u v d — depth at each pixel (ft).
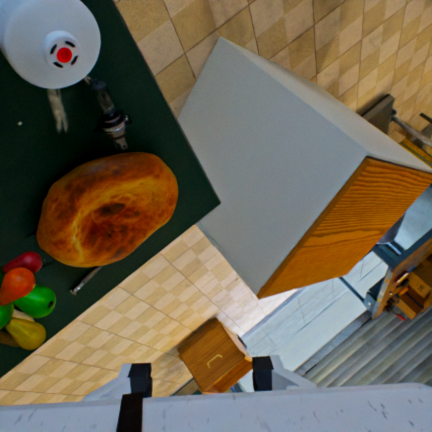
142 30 4.448
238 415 0.499
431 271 10.569
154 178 1.924
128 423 0.462
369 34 6.971
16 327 1.206
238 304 12.684
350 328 14.212
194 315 11.138
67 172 1.772
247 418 0.493
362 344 13.949
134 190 1.964
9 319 1.195
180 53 4.949
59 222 1.735
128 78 1.628
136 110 1.761
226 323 13.286
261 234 4.775
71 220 1.756
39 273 2.118
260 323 15.792
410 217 12.197
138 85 1.679
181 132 2.020
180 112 5.600
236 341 12.447
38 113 1.504
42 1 0.843
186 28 4.758
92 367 9.587
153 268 8.101
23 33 0.857
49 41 0.869
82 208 1.757
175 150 2.084
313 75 6.835
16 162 1.591
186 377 14.882
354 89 7.925
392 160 4.455
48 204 1.700
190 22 4.734
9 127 1.475
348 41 6.759
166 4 4.404
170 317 10.267
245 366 13.210
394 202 5.399
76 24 0.903
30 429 0.491
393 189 4.973
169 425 0.487
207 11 4.767
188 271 9.097
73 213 1.738
